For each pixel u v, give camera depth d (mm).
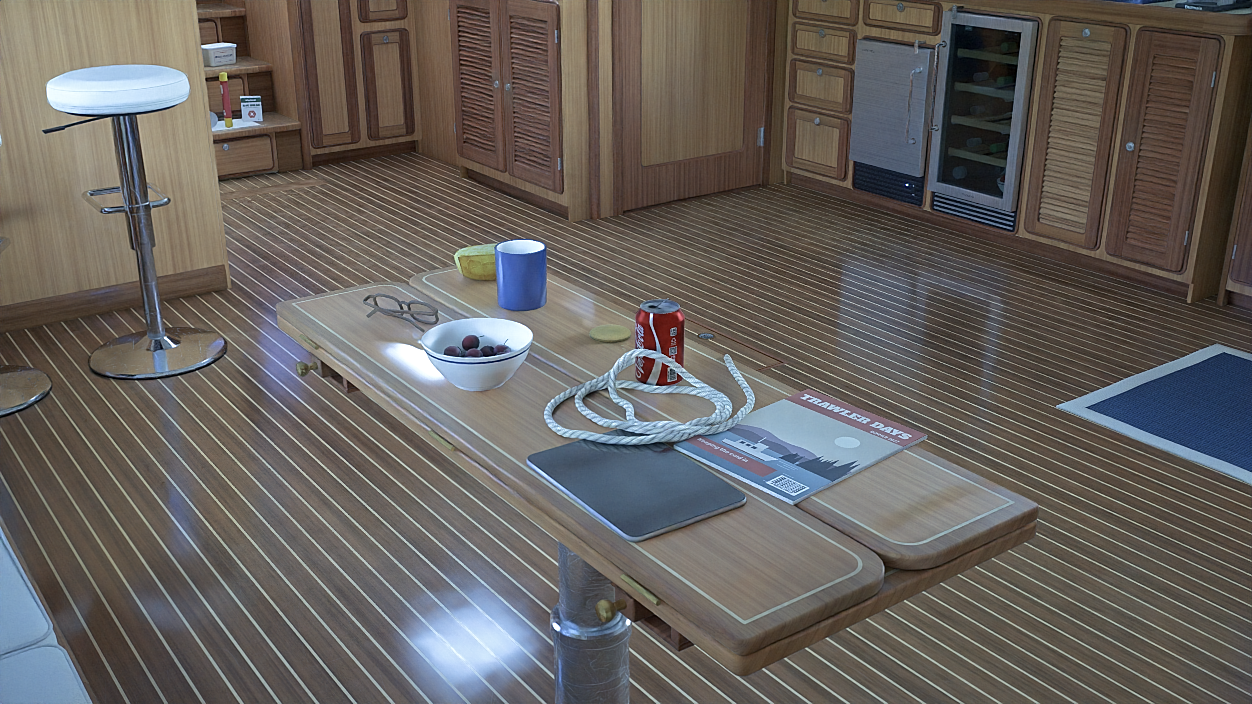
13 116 3758
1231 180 4067
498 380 1655
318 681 2280
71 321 4024
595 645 1770
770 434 1530
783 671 2303
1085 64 4244
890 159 5009
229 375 3607
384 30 5919
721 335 3890
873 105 5020
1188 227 4068
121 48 3881
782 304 4152
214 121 5700
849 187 5288
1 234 3838
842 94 5194
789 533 1318
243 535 2766
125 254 4077
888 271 4471
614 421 1541
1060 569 2625
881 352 3755
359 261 4600
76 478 3019
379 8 5871
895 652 2356
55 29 3755
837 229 4964
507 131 5267
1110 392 3462
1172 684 2263
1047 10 4295
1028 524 1374
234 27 6112
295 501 2909
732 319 4021
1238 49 3853
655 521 1329
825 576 1240
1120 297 4205
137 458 3117
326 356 1850
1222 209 4088
